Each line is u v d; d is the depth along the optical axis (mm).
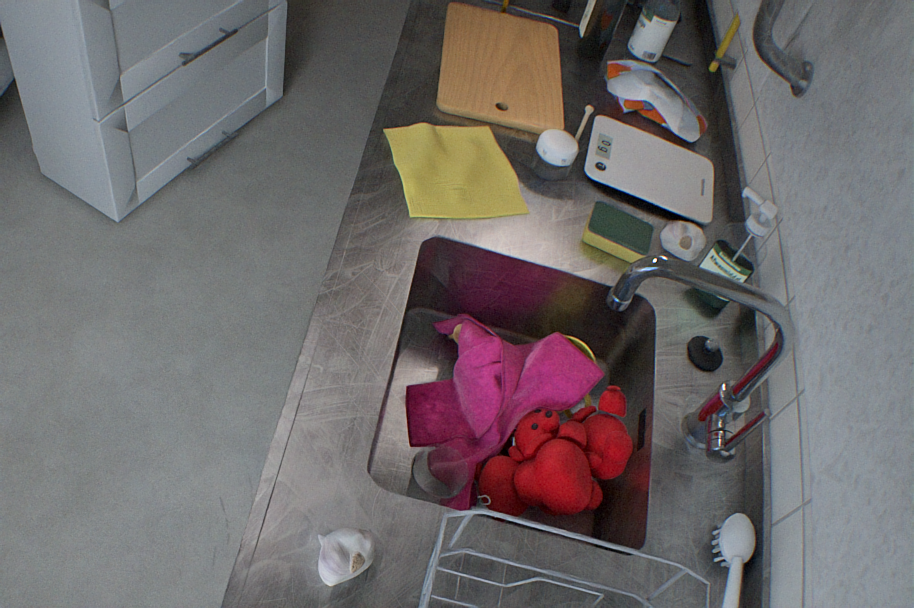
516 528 866
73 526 1796
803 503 770
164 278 2091
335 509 867
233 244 2148
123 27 1659
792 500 796
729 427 845
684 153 1123
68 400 1929
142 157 2064
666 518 879
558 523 1043
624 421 1035
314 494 873
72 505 1817
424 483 1059
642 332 1040
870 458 243
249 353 2003
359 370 941
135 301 2057
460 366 1063
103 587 1741
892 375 237
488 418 1041
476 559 850
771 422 884
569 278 1030
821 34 316
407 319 1167
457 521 867
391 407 1104
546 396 1045
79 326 2019
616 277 1023
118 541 1786
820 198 307
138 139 1997
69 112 1868
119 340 2005
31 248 2123
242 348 2009
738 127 1124
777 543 809
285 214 2202
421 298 1155
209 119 2195
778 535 810
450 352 1147
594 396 1128
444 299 1145
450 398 1110
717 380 963
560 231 1052
